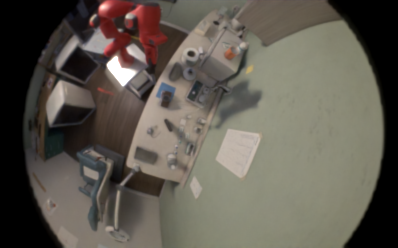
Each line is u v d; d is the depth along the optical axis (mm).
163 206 1376
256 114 494
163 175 962
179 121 961
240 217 330
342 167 101
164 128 921
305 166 213
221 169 581
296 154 255
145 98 1589
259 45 649
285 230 164
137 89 1319
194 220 575
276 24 328
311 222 113
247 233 262
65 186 515
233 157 532
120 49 518
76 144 1119
